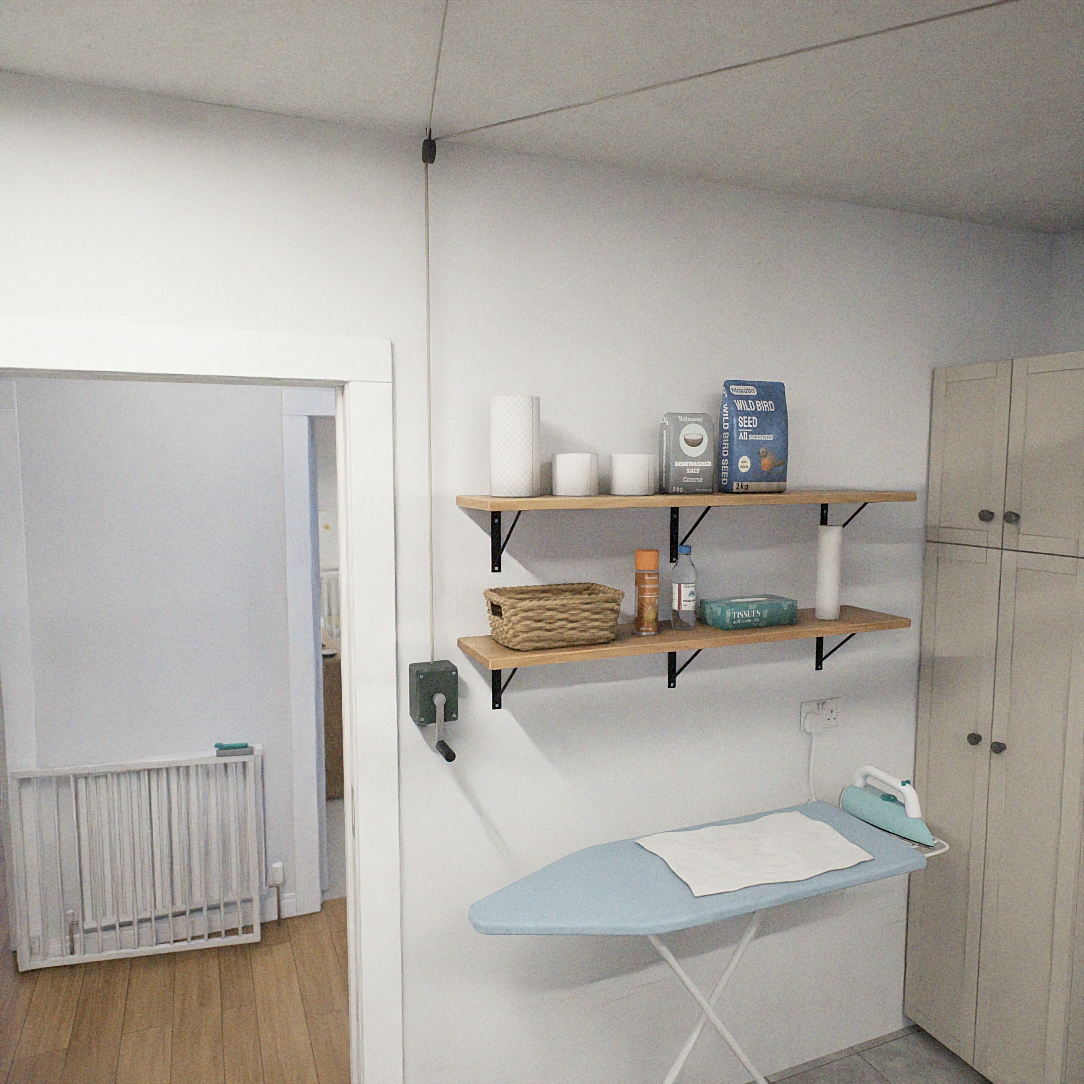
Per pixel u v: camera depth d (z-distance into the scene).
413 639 1.936
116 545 2.992
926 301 2.452
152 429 3.004
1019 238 2.576
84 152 1.594
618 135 1.830
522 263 1.956
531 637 1.825
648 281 2.089
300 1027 2.693
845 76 1.548
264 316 1.746
